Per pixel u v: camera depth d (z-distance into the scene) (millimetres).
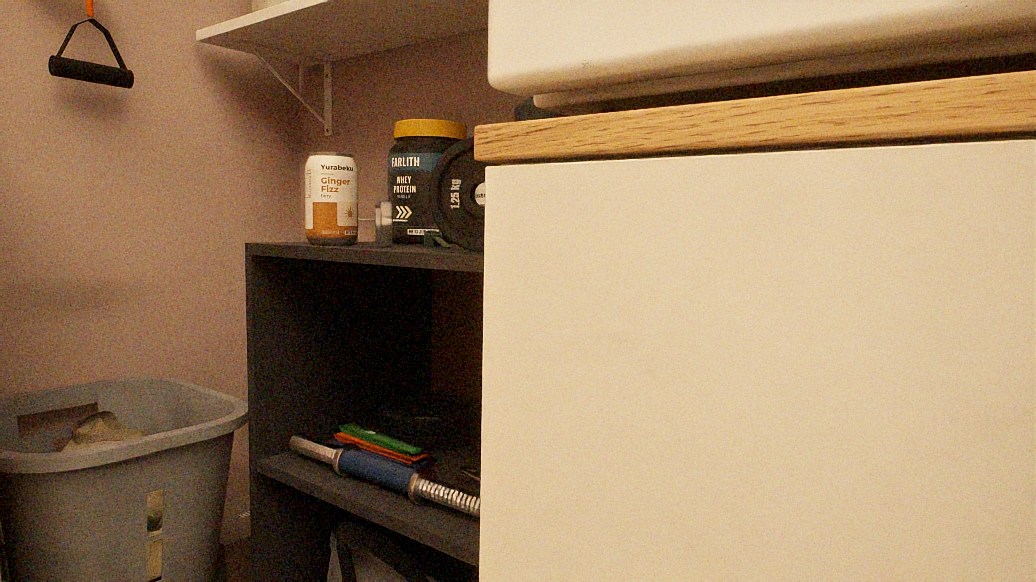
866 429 335
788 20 337
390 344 1089
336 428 1017
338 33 1121
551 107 502
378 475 809
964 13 294
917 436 321
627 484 421
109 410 1106
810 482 353
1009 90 290
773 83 405
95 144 1102
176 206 1213
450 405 1070
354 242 925
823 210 340
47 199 1055
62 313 1084
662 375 401
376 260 732
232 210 1297
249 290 894
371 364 1061
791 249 351
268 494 933
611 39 399
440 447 967
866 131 324
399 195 980
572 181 431
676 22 373
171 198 1205
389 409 1040
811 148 361
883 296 326
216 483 933
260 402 912
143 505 848
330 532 1023
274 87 1346
